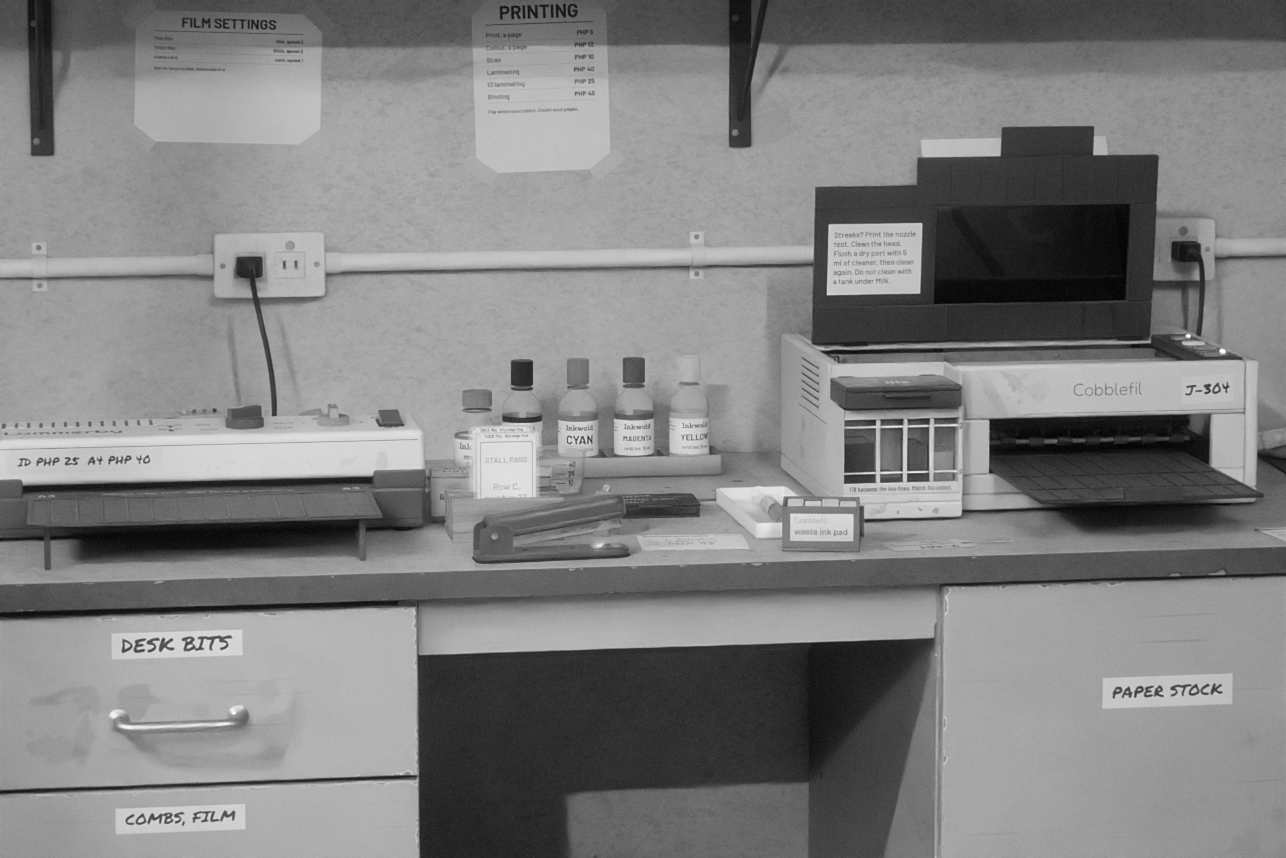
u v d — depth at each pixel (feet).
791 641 11.996
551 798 14.121
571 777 14.121
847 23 13.869
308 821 11.778
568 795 14.129
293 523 12.313
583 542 12.182
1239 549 12.076
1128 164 13.226
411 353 13.800
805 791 14.267
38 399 13.618
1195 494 12.216
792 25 13.839
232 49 13.539
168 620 11.621
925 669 12.239
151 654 11.627
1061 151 13.210
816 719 14.054
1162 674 12.135
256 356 13.715
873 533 12.337
